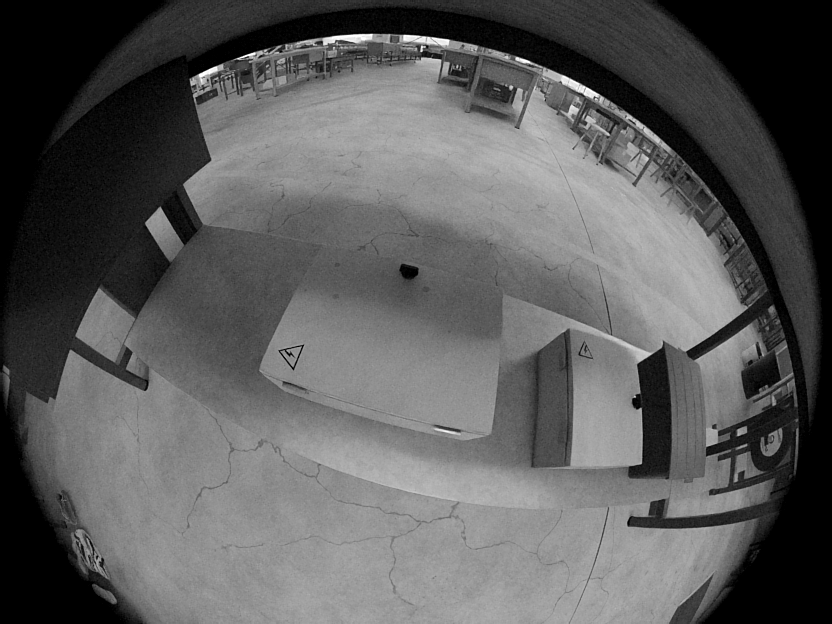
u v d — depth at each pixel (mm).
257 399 494
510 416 543
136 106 93
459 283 503
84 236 117
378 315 449
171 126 186
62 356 104
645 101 145
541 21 85
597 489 464
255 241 699
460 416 384
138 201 202
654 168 5145
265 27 148
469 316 470
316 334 419
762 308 211
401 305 464
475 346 443
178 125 199
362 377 396
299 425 484
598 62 132
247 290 615
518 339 639
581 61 150
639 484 464
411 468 473
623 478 476
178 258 643
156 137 171
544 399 532
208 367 505
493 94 2384
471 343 445
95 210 122
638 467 451
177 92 149
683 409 407
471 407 393
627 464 366
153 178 211
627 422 411
